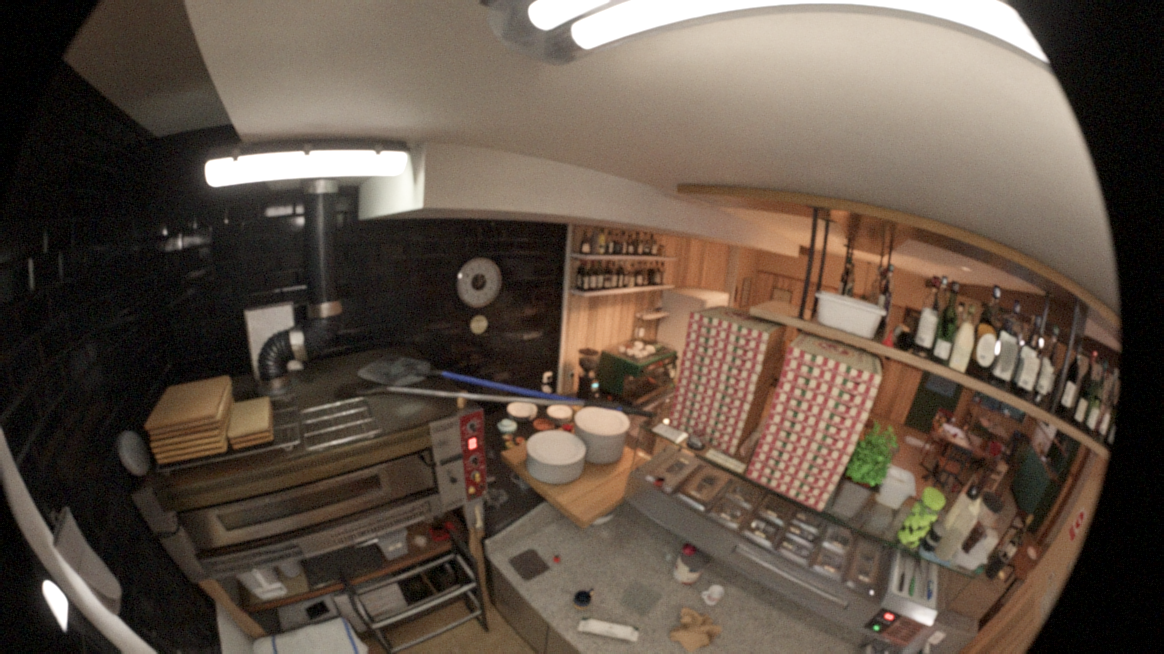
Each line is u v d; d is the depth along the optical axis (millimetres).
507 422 2562
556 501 1590
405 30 281
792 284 5813
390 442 1185
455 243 2189
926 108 189
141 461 575
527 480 1764
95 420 372
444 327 2314
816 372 874
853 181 646
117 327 594
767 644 984
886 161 424
